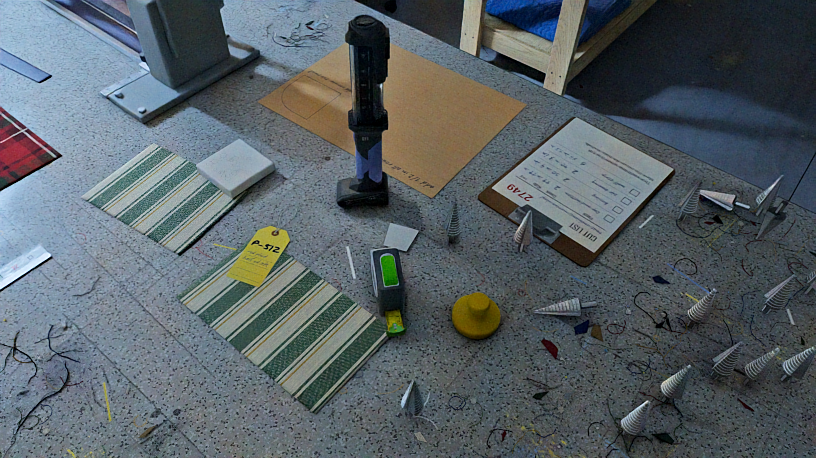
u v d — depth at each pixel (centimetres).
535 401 87.4
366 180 106.6
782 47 306.2
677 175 117.6
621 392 88.6
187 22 121.2
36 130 121.9
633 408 87.0
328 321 95.0
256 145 120.5
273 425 84.3
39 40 141.8
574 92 279.2
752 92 282.0
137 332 93.2
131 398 86.4
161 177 114.1
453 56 141.2
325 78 134.7
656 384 89.5
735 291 100.5
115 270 100.5
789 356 92.9
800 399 88.5
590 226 108.3
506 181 115.0
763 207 108.9
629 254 104.9
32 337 92.2
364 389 88.0
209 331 93.6
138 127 123.2
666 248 106.0
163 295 97.6
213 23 126.2
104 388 87.2
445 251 104.5
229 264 101.6
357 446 82.7
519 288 99.9
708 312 92.0
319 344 92.4
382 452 82.3
